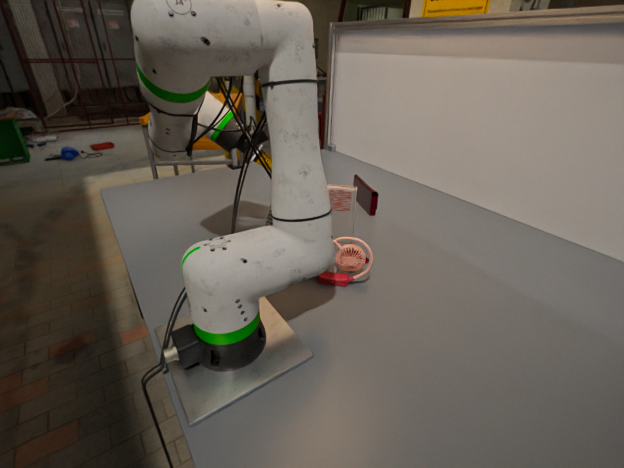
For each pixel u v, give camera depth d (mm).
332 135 2047
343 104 1899
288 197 616
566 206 1121
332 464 518
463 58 1275
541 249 1090
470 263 1011
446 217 1283
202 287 561
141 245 1065
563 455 536
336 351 710
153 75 521
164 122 695
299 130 587
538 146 1143
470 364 687
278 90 565
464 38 1252
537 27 1058
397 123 1617
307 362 684
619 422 586
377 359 694
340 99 1909
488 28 1176
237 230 1163
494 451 539
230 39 488
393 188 1536
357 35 1680
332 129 2028
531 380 657
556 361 698
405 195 1466
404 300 857
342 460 524
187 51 472
